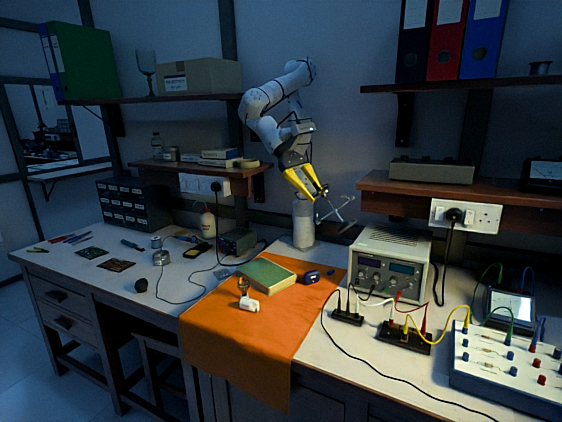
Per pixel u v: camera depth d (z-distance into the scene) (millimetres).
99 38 1642
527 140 1012
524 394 624
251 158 1534
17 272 2876
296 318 929
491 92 999
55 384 1770
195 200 1801
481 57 796
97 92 1666
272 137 938
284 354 798
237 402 1002
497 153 1059
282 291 1064
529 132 1004
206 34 1450
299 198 1287
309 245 1372
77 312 1463
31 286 1630
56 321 1553
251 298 1031
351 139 1276
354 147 1279
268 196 1552
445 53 829
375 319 917
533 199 824
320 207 1433
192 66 1239
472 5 745
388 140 1210
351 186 1334
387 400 679
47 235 3052
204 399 1071
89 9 1744
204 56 1490
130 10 1619
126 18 1647
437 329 871
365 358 780
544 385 638
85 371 1664
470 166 937
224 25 1366
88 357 1951
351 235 1373
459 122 1084
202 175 1347
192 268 1380
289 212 1521
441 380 714
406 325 799
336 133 1298
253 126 977
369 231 1136
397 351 799
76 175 2903
